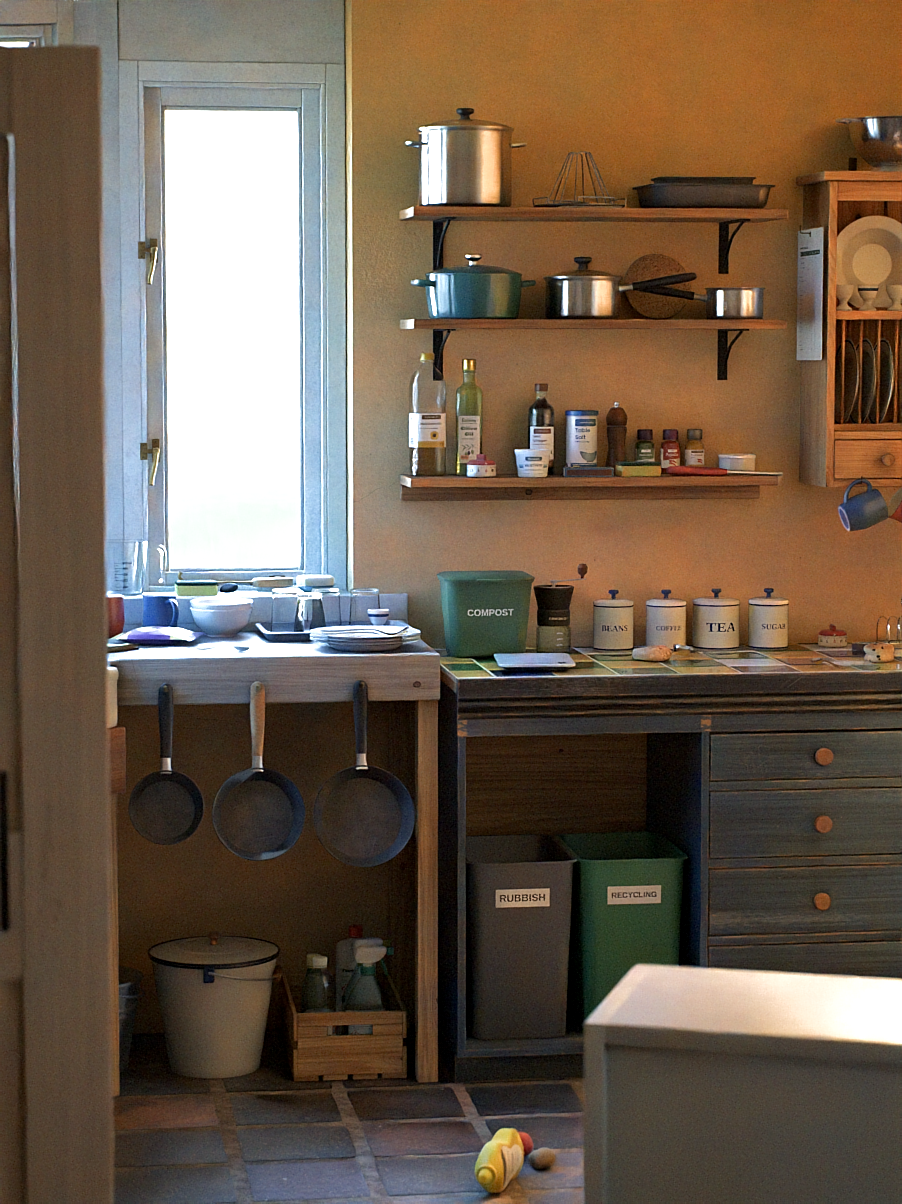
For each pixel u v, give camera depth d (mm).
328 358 6620
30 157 3289
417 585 6581
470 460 6413
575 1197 5340
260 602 6516
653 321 6354
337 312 6613
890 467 6479
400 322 6498
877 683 6142
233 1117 5891
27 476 3323
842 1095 3517
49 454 3325
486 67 6489
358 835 6029
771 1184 3550
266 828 6001
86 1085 3403
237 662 5983
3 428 3325
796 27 6585
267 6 6528
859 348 6506
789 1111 3536
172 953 6195
